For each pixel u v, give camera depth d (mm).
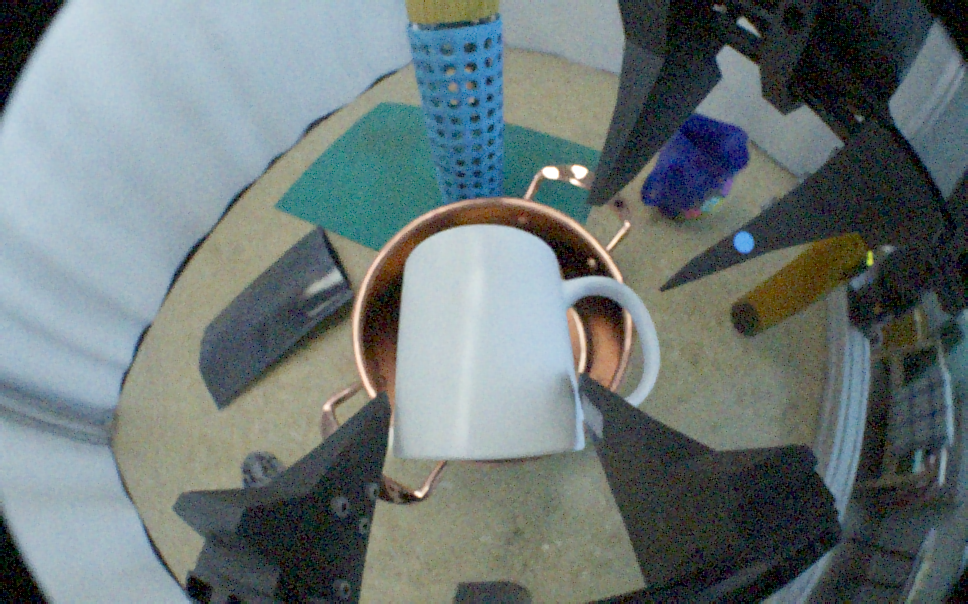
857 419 198
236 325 269
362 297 212
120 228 213
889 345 866
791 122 340
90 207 147
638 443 72
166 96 182
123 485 534
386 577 208
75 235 130
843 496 166
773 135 394
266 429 259
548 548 221
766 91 53
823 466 194
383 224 346
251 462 234
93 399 198
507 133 407
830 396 236
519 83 476
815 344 280
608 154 88
